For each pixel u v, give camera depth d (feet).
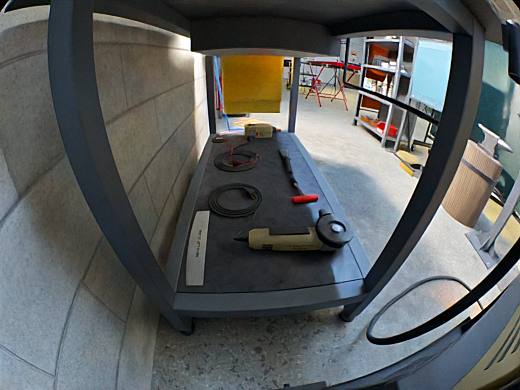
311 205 2.535
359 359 1.677
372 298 1.695
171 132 2.743
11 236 0.380
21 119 0.376
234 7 1.308
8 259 0.341
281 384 1.544
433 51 3.126
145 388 1.259
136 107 1.627
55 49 0.285
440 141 0.789
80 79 0.442
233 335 1.955
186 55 2.995
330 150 5.781
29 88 0.361
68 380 0.469
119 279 1.365
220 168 3.154
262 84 4.308
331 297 1.584
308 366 1.683
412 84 4.626
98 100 0.594
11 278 0.338
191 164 4.021
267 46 1.928
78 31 0.312
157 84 2.031
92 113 0.574
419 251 2.820
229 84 4.217
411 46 3.938
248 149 3.798
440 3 0.248
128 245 0.945
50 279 0.623
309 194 2.716
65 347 0.575
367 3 0.793
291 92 4.062
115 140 1.347
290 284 1.692
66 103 0.448
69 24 0.248
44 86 0.469
